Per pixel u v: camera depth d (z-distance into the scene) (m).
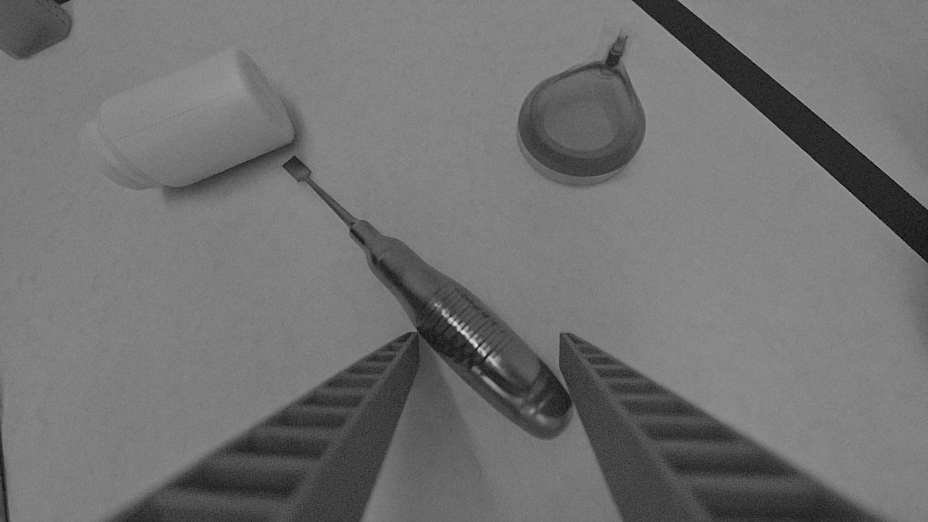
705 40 0.185
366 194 0.170
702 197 0.156
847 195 0.152
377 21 0.209
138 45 0.220
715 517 0.052
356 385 0.094
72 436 0.143
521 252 0.155
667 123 0.170
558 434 0.107
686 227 0.152
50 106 0.209
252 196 0.175
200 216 0.174
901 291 0.137
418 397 0.138
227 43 0.214
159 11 0.230
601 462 0.084
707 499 0.052
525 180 0.166
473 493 0.126
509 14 0.203
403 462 0.131
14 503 0.136
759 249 0.147
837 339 0.133
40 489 0.138
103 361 0.153
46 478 0.139
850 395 0.127
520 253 0.155
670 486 0.052
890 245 0.143
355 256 0.160
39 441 0.144
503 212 0.162
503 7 0.205
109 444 0.141
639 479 0.062
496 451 0.130
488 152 0.173
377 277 0.141
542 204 0.161
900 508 0.114
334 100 0.192
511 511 0.123
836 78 0.172
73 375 0.152
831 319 0.136
